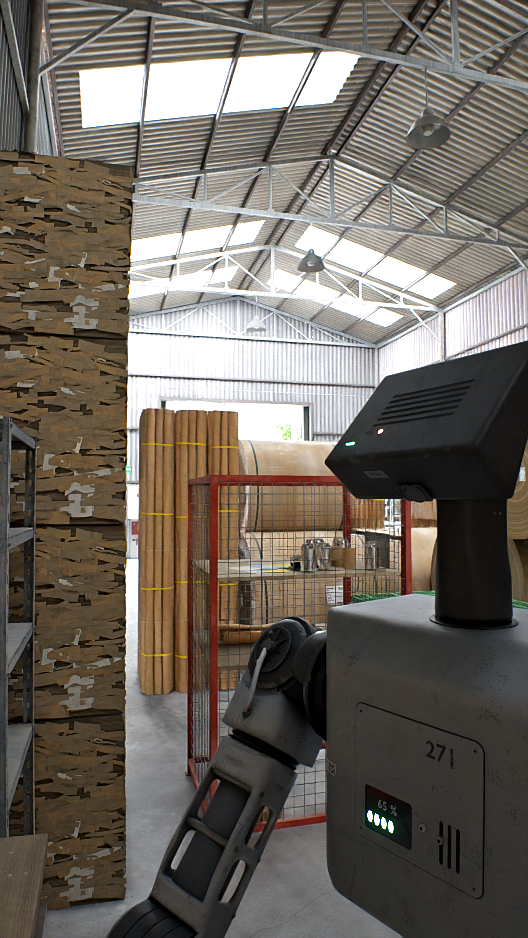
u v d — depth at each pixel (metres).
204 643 2.795
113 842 2.169
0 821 1.418
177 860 2.429
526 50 6.596
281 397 16.101
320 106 7.919
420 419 0.524
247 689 0.696
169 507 4.672
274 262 13.573
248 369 15.930
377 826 0.531
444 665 0.502
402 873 0.510
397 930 0.512
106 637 2.208
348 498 3.496
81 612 2.189
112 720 2.201
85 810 2.151
